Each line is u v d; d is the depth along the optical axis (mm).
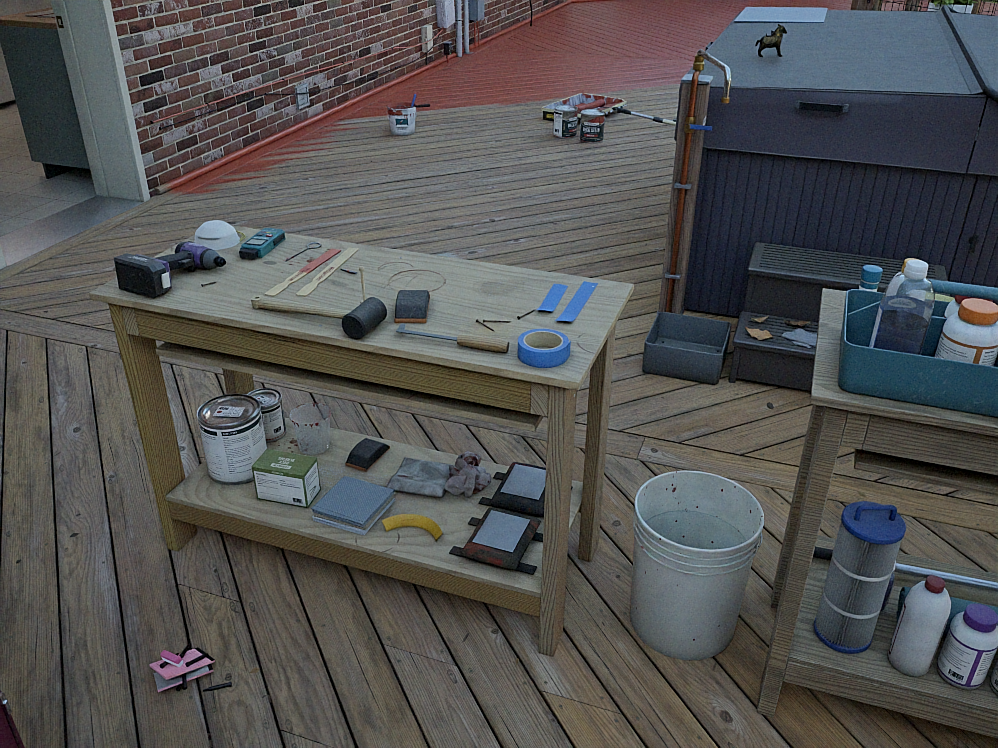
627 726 1980
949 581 2065
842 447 2929
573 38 9757
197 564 2433
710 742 1944
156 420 2285
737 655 2158
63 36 4664
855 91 3143
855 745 1939
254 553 2472
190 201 5039
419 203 5018
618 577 2393
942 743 1943
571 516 2304
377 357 1892
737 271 3645
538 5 11048
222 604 2302
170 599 2317
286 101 6226
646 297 3939
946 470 1645
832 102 3183
